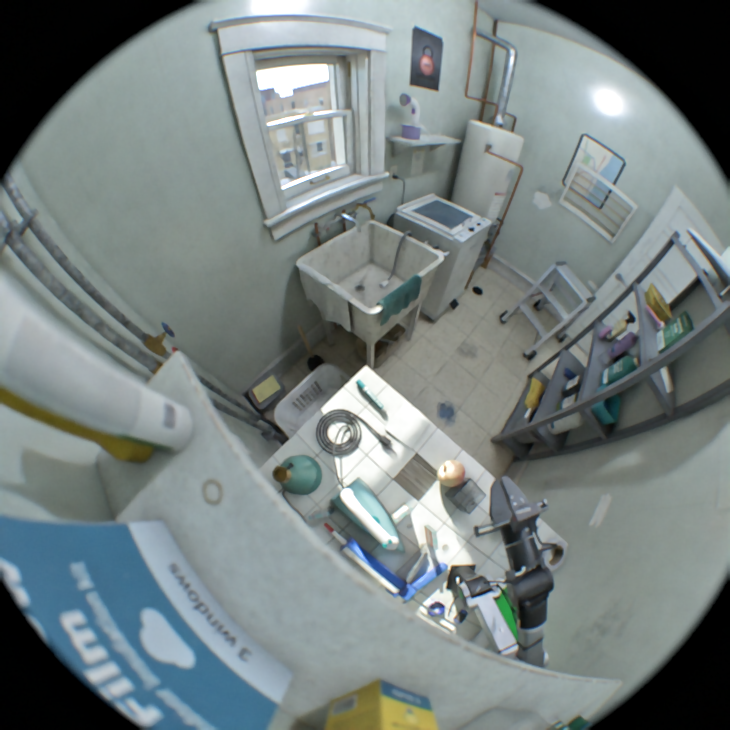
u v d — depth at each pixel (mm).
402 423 731
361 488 599
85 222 240
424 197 1382
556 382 1183
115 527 87
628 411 622
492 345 1885
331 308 1176
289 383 1773
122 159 208
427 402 1696
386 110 683
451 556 563
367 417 748
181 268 692
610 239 990
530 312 1686
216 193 584
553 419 915
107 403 91
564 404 1048
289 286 1270
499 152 943
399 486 661
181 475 167
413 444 704
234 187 618
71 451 124
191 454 176
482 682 72
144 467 167
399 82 531
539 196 1277
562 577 417
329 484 667
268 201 765
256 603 124
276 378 1595
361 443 716
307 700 69
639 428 482
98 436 113
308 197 912
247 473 172
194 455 176
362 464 690
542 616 169
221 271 862
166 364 215
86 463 143
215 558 139
